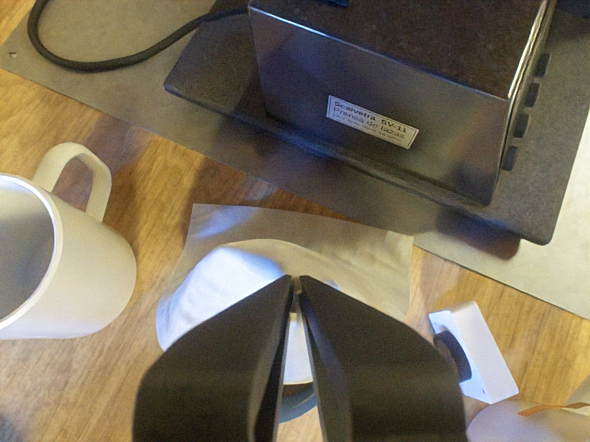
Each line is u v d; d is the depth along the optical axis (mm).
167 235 294
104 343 273
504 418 228
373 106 224
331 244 288
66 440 256
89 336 274
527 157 284
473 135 210
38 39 338
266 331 89
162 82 330
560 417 201
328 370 87
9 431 258
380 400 67
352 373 70
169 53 338
